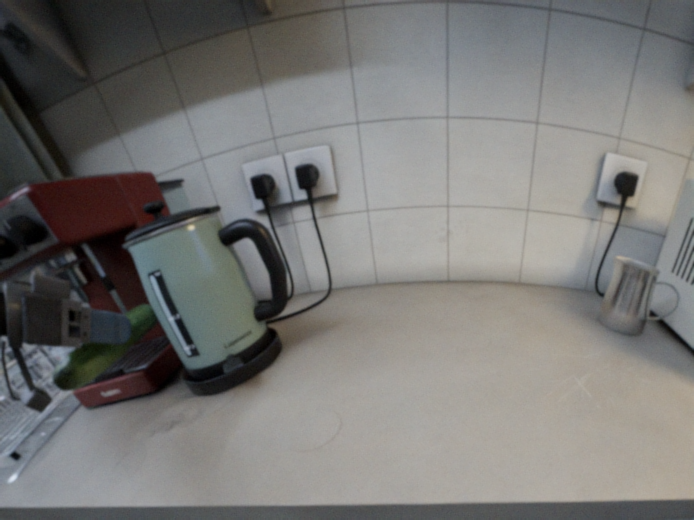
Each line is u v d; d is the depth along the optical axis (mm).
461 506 239
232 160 312
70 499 234
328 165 346
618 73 234
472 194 410
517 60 236
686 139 288
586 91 260
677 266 387
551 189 395
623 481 248
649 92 246
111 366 346
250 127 279
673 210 389
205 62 196
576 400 312
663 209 392
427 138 330
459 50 228
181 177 311
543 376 337
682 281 385
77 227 174
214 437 283
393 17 193
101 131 219
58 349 425
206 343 286
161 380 349
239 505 232
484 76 255
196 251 218
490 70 248
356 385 325
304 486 243
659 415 305
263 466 257
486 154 352
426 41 218
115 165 262
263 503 233
